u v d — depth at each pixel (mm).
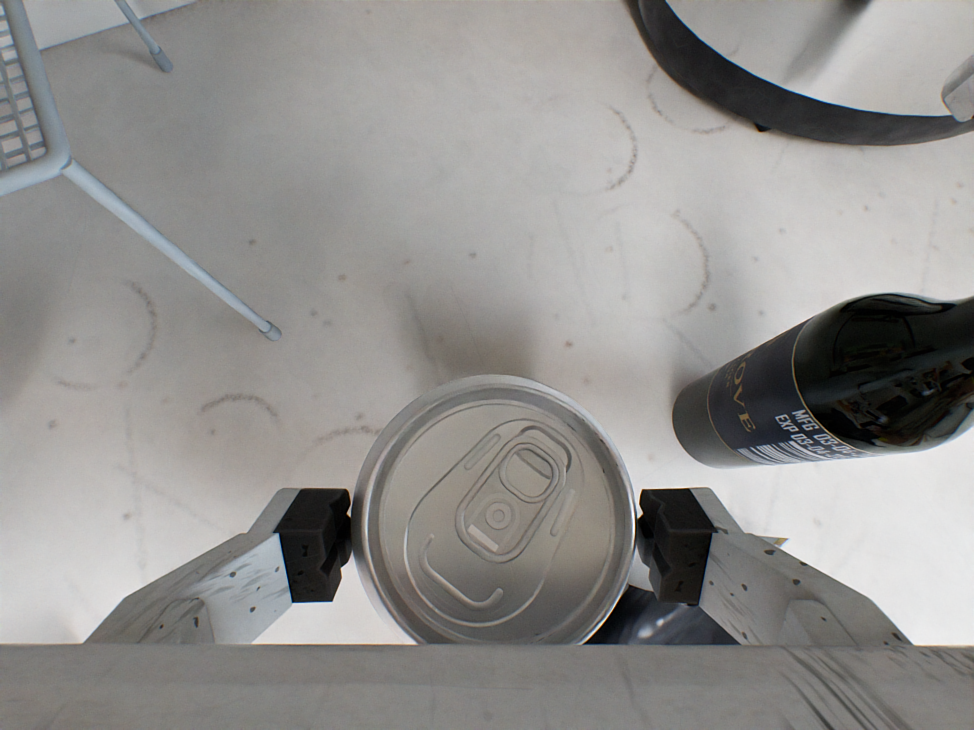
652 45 346
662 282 295
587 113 328
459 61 336
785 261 302
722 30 270
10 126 309
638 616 208
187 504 251
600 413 271
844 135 297
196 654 58
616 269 296
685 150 322
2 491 249
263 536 90
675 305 291
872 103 268
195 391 267
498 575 92
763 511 260
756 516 259
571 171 315
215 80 325
